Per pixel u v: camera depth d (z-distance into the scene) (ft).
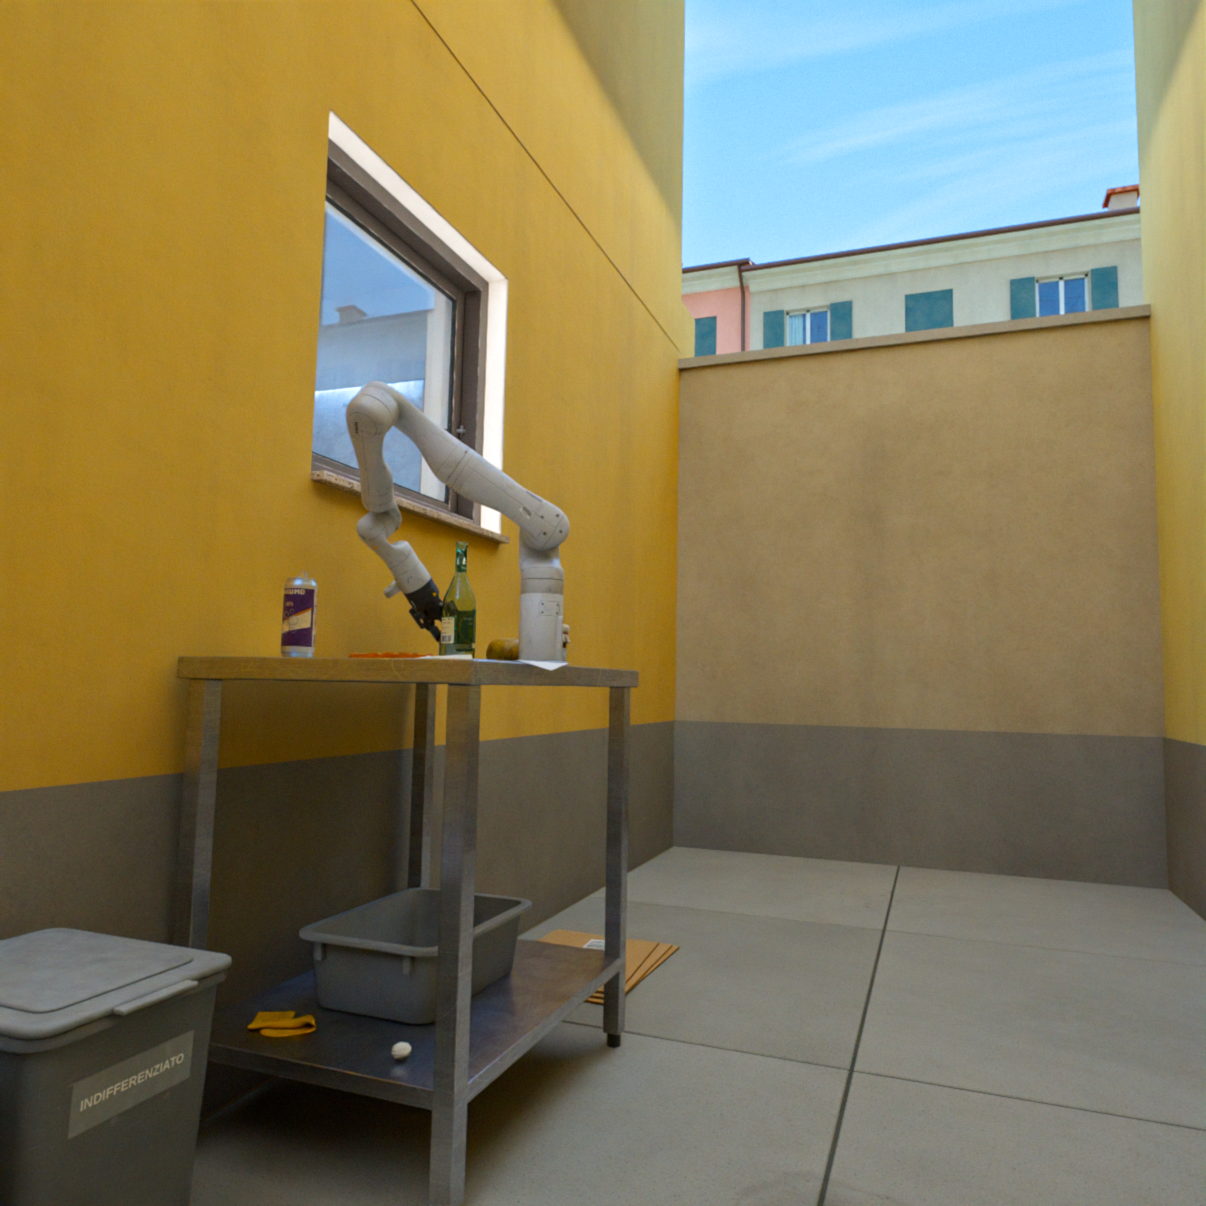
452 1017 4.347
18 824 4.305
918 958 8.840
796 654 14.393
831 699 14.128
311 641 5.212
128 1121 3.436
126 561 4.902
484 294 9.336
